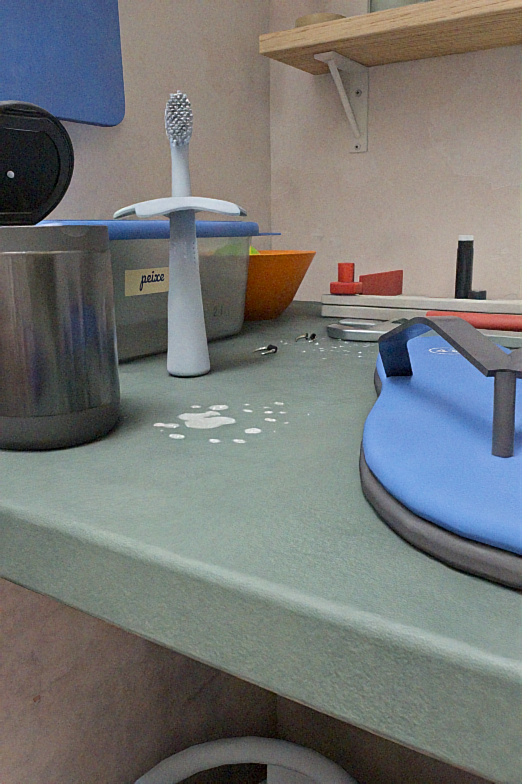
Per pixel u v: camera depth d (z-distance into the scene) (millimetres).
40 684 580
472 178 671
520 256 661
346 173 743
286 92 762
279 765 602
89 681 631
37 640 571
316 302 779
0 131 250
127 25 578
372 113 713
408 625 140
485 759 132
